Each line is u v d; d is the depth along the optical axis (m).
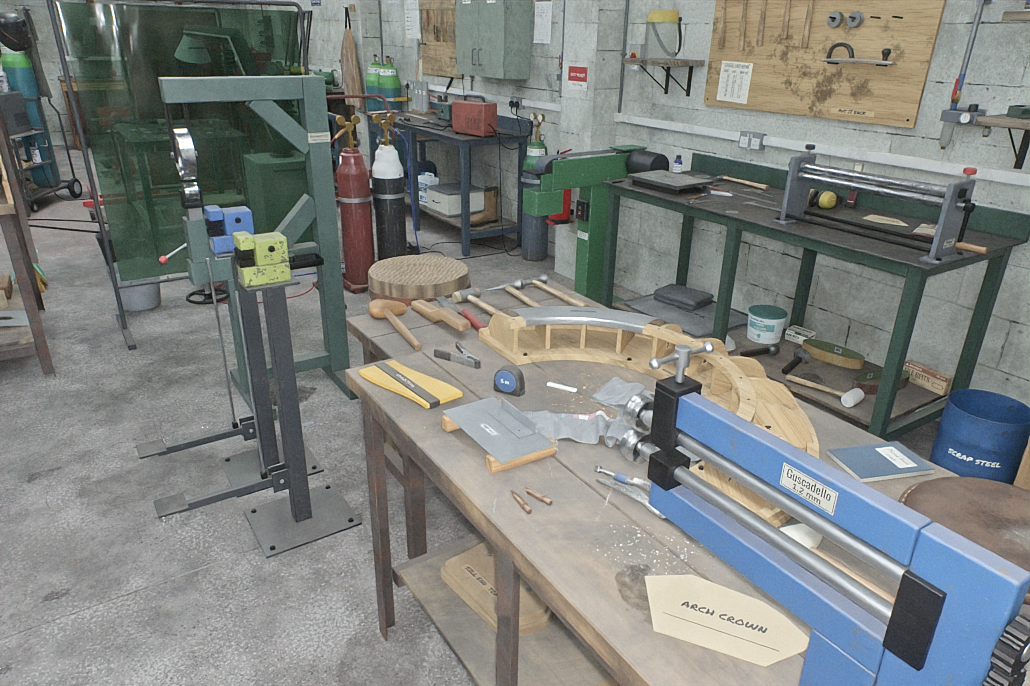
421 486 2.298
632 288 4.958
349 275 4.841
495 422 1.515
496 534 1.260
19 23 6.470
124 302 4.441
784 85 3.630
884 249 2.736
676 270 4.565
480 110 5.256
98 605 2.225
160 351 3.927
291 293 4.802
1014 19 2.578
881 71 3.215
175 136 2.911
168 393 3.486
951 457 2.766
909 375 3.223
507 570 1.309
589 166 4.203
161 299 4.658
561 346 1.915
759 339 3.647
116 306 4.531
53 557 2.421
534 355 1.859
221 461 2.936
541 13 5.163
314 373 3.707
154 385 3.560
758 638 1.027
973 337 3.051
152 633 2.126
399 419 1.582
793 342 3.670
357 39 7.455
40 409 3.328
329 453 3.018
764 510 1.247
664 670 0.976
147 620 2.171
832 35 3.369
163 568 2.376
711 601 1.090
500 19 5.192
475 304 2.472
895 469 1.412
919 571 0.719
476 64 5.587
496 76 5.388
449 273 2.778
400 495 2.756
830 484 0.785
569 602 1.092
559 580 1.129
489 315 2.379
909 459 1.446
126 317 4.367
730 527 0.942
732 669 0.980
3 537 2.512
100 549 2.458
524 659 1.756
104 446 3.047
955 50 2.973
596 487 1.359
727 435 0.899
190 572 2.365
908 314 2.646
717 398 1.657
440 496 2.753
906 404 3.077
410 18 6.835
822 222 2.936
